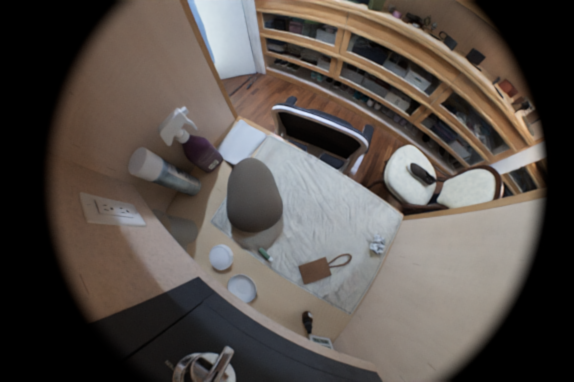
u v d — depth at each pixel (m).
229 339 0.124
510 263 0.084
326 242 0.415
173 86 0.264
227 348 0.087
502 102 0.501
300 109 0.500
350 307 0.354
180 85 0.278
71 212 0.083
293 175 0.474
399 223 0.428
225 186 0.462
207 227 0.422
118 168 0.228
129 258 0.125
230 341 0.122
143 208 0.246
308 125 0.668
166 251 0.201
